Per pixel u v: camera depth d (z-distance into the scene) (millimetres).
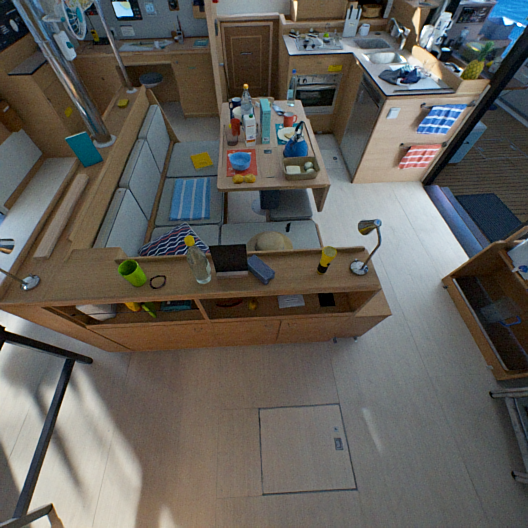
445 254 2116
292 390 1553
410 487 1289
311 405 1505
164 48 2889
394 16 2622
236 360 1660
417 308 1845
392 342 1708
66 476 1338
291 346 1705
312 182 1547
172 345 1567
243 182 1558
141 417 1486
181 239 1569
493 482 1295
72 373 1632
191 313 1235
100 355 1694
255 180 1552
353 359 1650
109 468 1354
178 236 1585
